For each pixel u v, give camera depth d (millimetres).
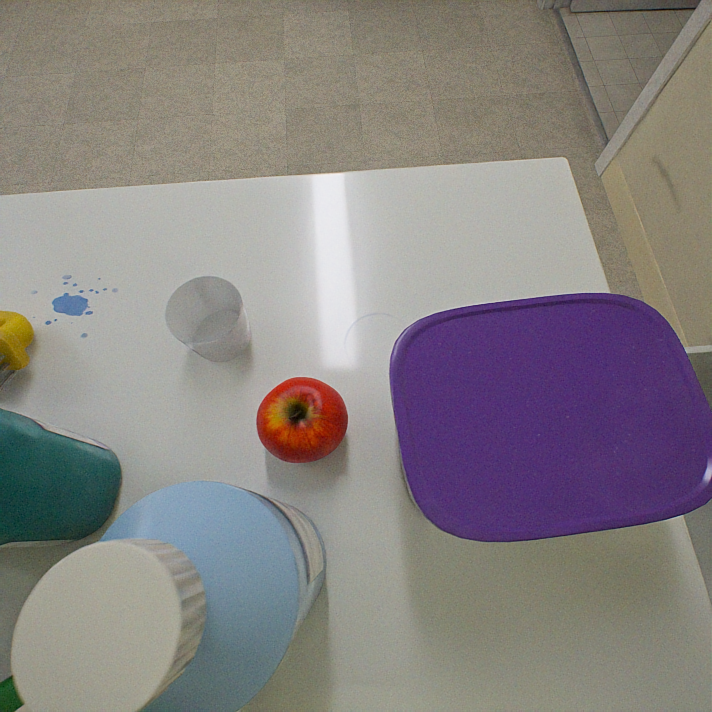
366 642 312
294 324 403
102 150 1767
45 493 266
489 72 1901
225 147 1765
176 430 369
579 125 1786
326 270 423
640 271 1506
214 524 165
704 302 1257
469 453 257
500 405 267
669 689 300
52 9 2089
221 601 147
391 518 342
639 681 302
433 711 298
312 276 421
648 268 1466
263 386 382
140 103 1858
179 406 376
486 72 1901
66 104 1862
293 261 427
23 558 335
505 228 438
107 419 373
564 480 251
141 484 353
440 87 1872
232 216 447
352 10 2060
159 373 387
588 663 306
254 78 1904
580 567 328
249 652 154
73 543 338
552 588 323
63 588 117
